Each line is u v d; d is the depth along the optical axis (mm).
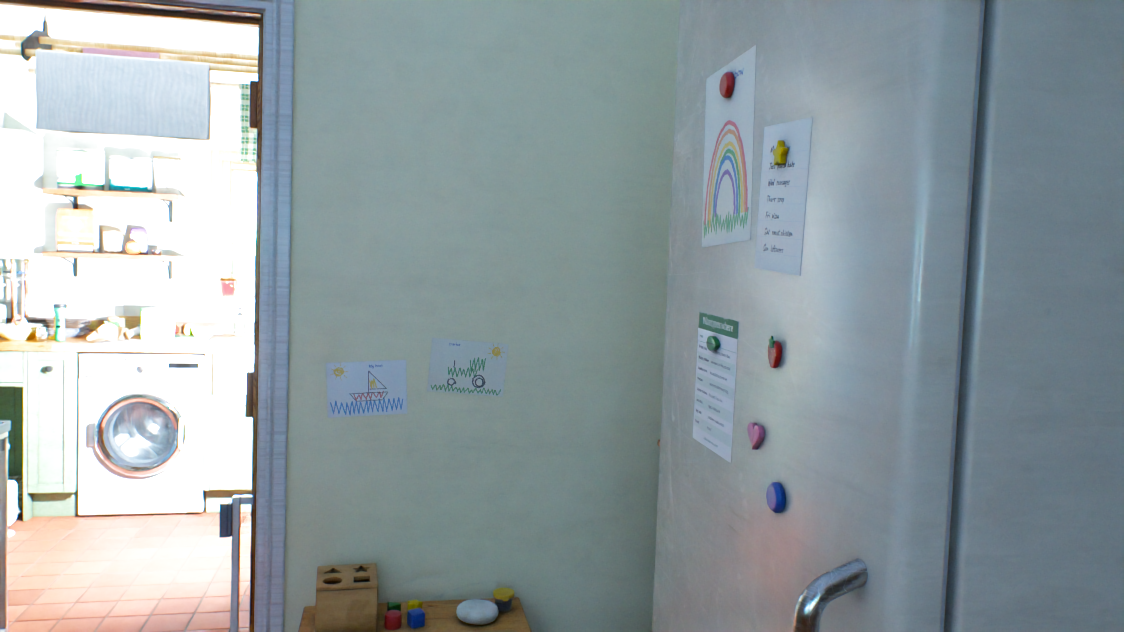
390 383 2344
